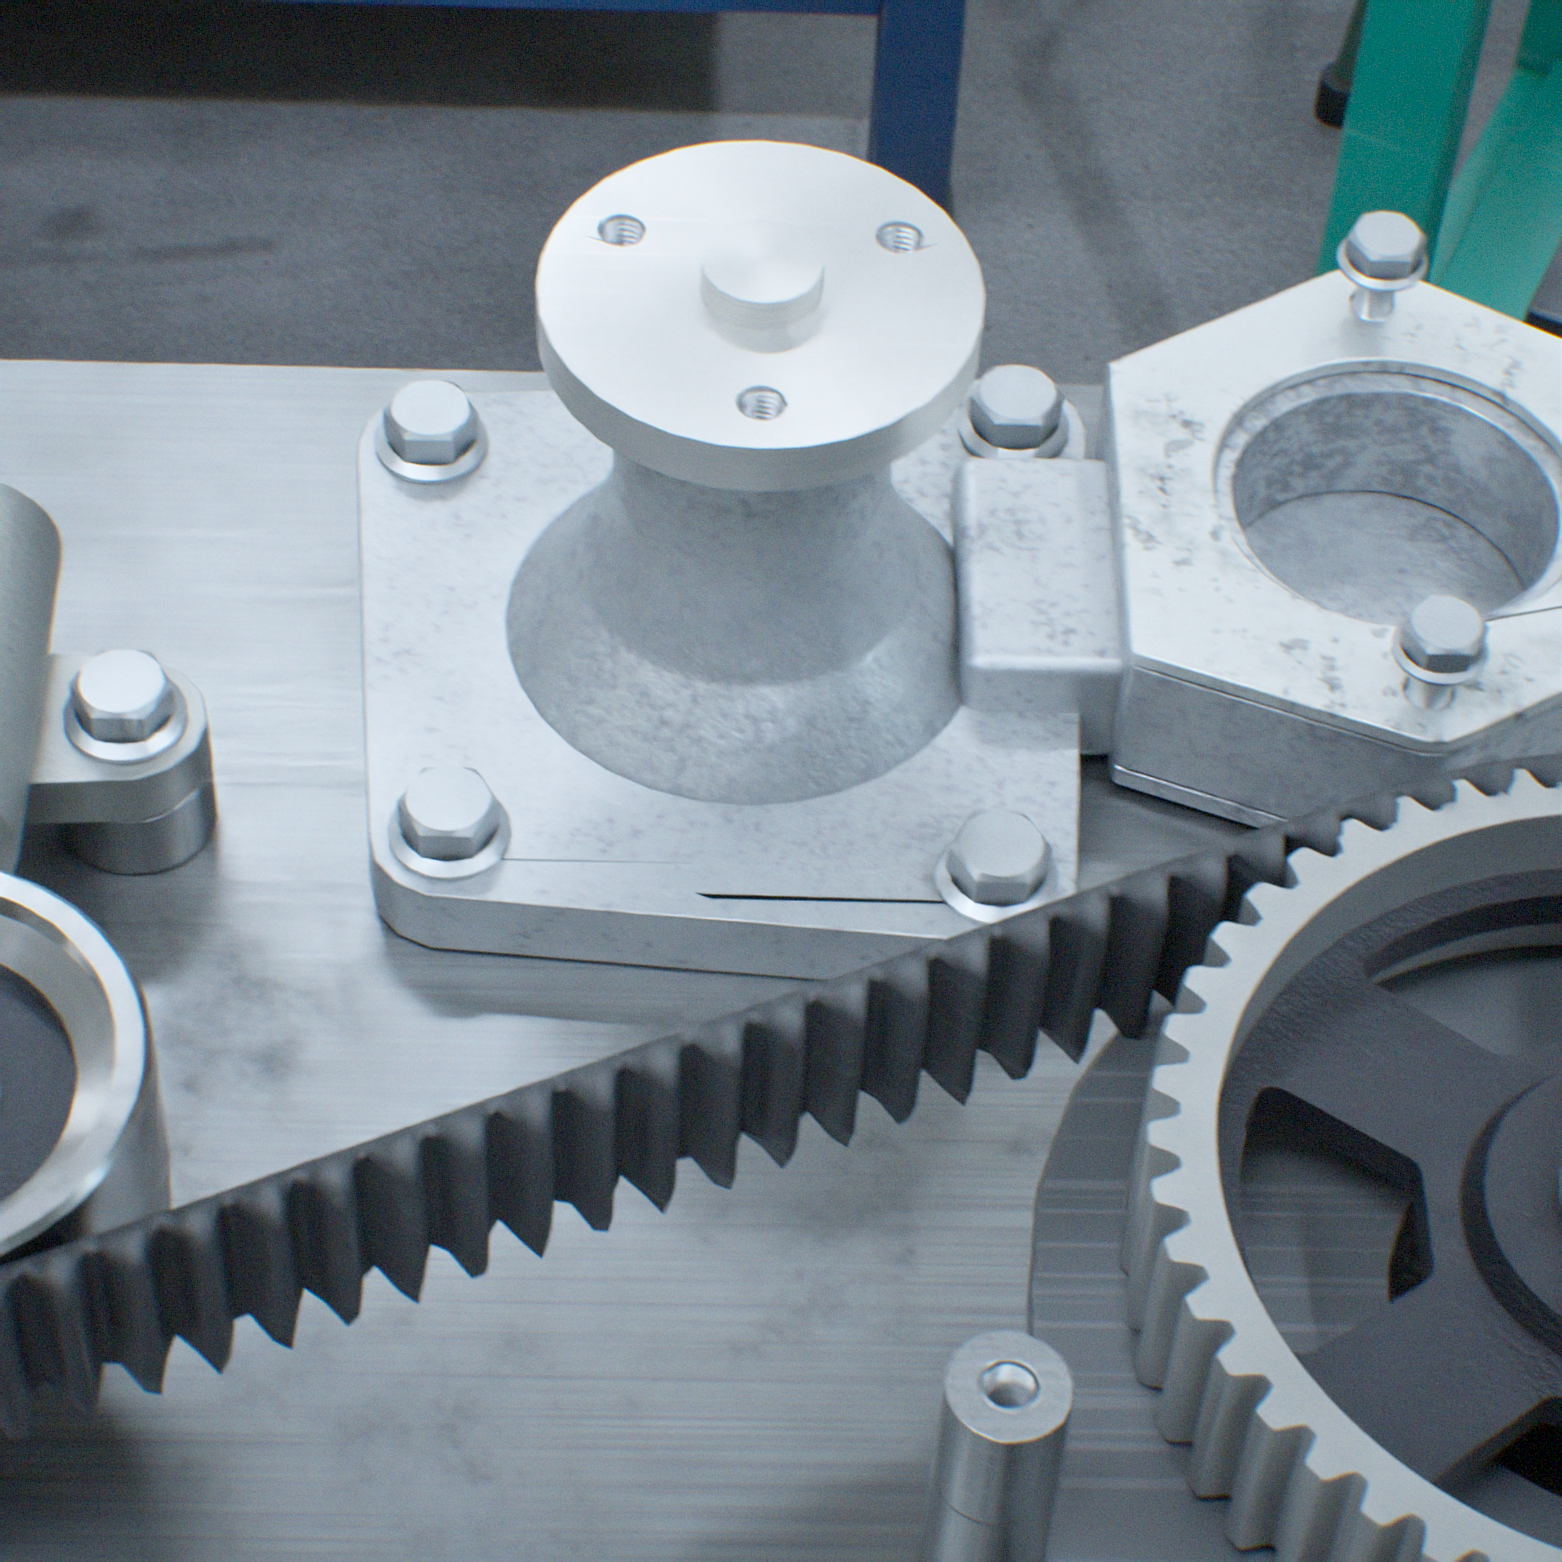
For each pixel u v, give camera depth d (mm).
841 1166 524
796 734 545
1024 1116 530
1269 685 540
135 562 587
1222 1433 443
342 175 2062
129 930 544
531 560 569
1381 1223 481
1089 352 2000
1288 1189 484
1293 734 543
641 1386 502
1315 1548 438
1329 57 2151
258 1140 523
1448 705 539
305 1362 502
